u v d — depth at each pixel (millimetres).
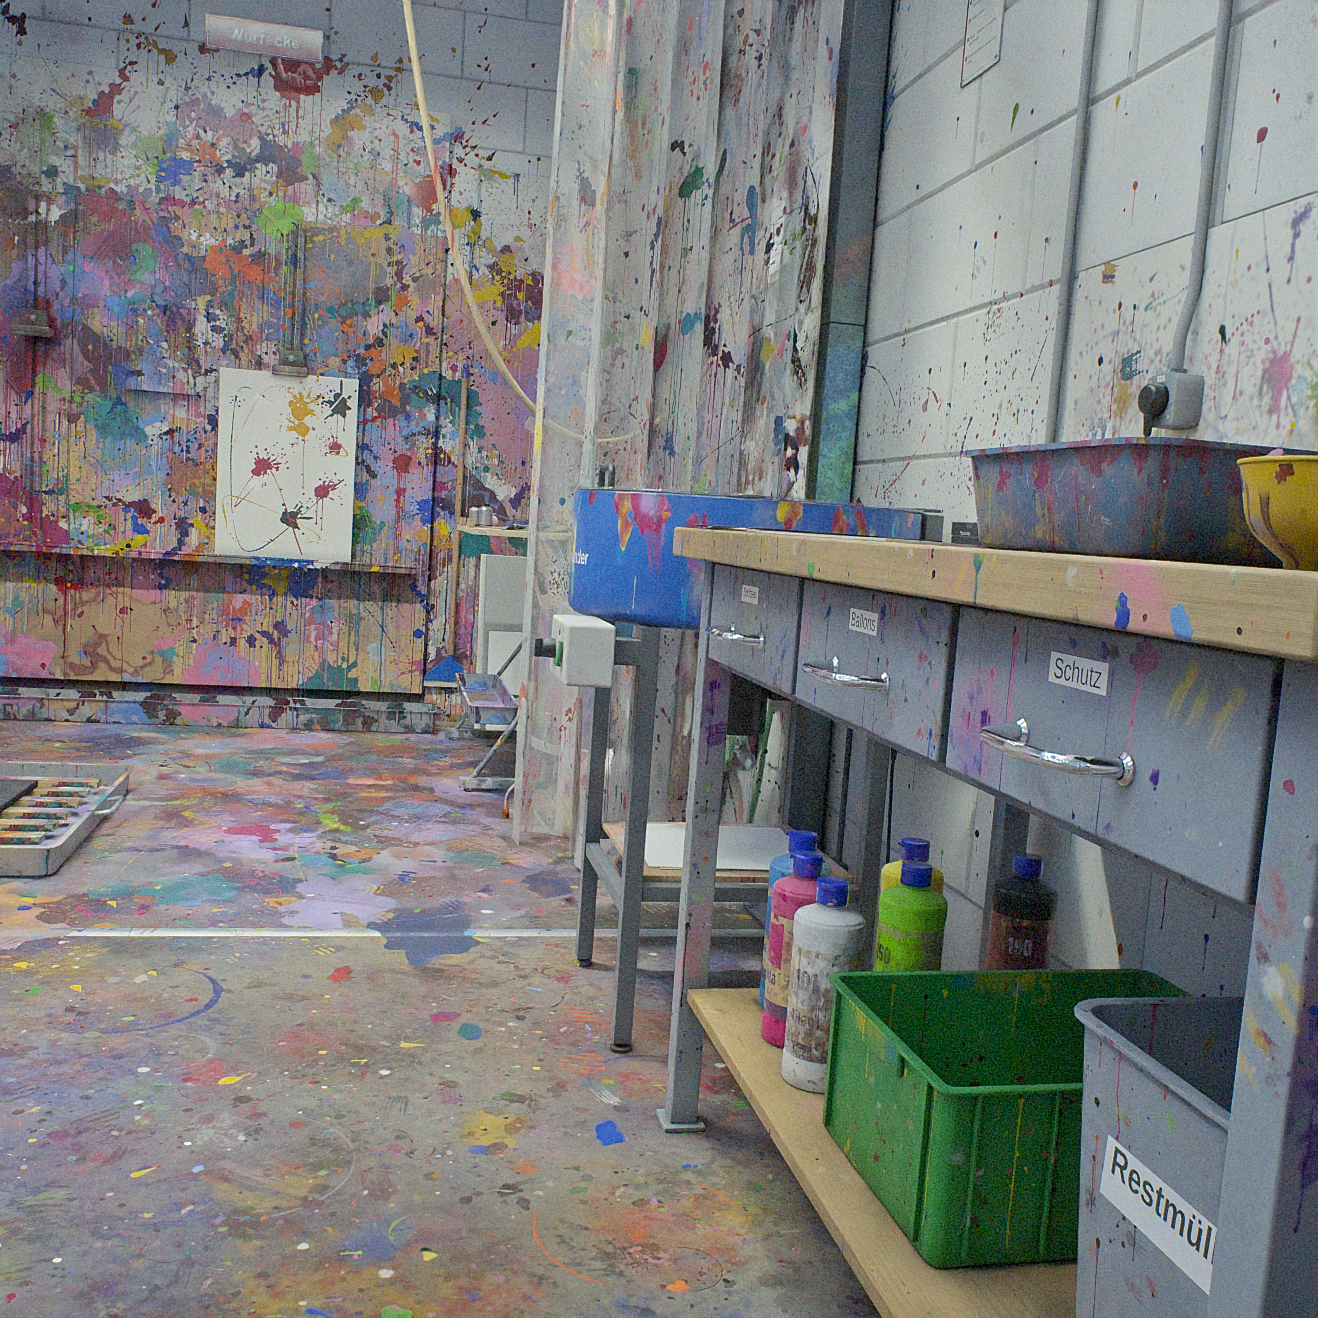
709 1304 1423
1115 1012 997
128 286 4760
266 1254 1459
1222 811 681
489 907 2802
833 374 2723
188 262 4793
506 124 5015
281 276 4865
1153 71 1748
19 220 4661
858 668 1204
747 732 2227
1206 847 693
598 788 2437
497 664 5080
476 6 4943
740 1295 1444
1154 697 746
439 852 3225
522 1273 1456
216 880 2860
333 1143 1722
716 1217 1604
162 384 4793
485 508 4280
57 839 3086
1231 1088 1023
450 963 2439
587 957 2470
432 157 3227
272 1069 1933
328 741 4619
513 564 5163
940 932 1600
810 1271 1500
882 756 2116
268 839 3234
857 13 2647
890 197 2648
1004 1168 1149
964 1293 1116
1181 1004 1008
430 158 3229
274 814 3495
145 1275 1404
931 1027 1435
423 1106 1847
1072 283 1921
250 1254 1456
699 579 1969
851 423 2743
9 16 4625
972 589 887
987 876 1926
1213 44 1615
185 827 3294
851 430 2745
